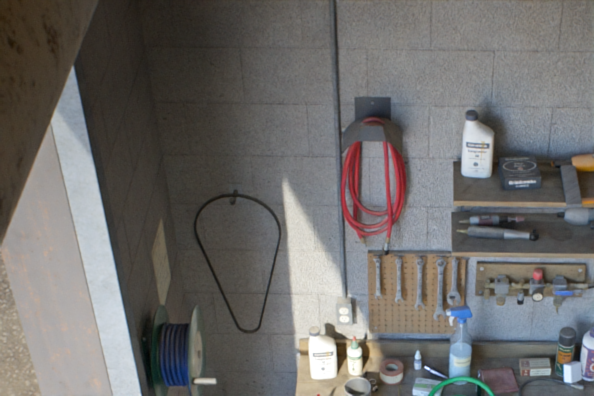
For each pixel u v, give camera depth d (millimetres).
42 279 3305
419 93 4093
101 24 3437
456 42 3963
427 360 4850
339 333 4838
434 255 4531
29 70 1429
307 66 4030
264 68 4037
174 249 4493
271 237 4515
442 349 4834
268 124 4183
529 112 4137
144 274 4012
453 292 4602
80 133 2990
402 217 4445
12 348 6198
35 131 1456
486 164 4138
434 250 4546
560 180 4172
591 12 3884
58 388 3588
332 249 4549
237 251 4563
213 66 4034
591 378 4761
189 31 3949
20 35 1421
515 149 4238
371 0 3867
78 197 3121
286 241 4527
